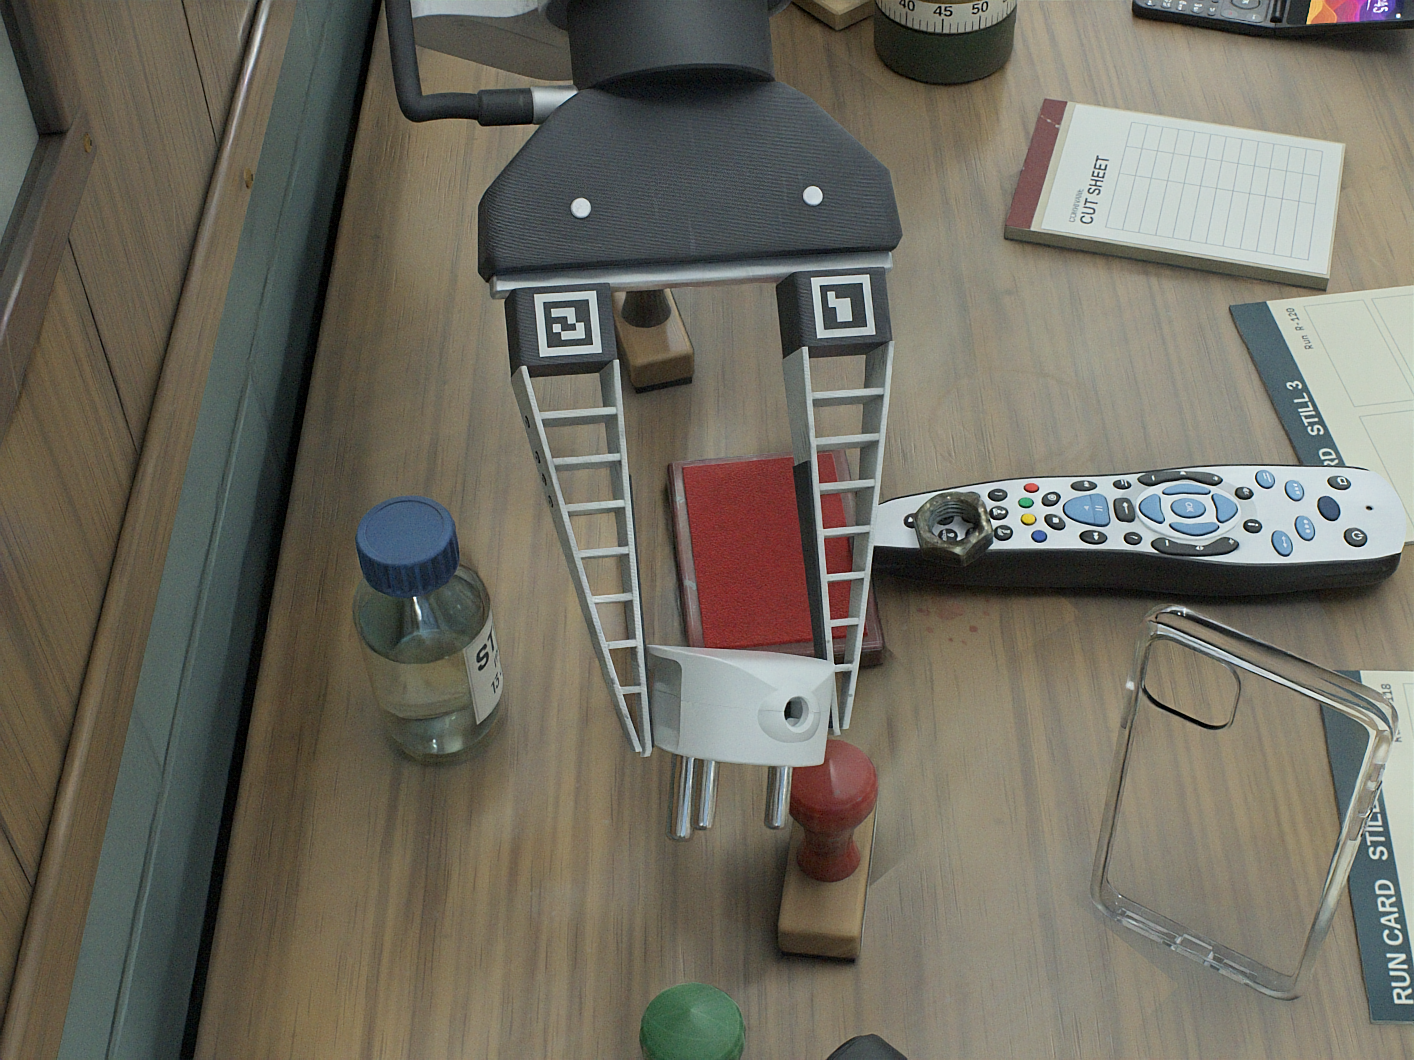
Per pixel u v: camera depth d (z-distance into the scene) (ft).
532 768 2.481
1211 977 2.247
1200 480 2.642
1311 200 3.123
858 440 1.947
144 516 2.024
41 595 1.772
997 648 2.580
